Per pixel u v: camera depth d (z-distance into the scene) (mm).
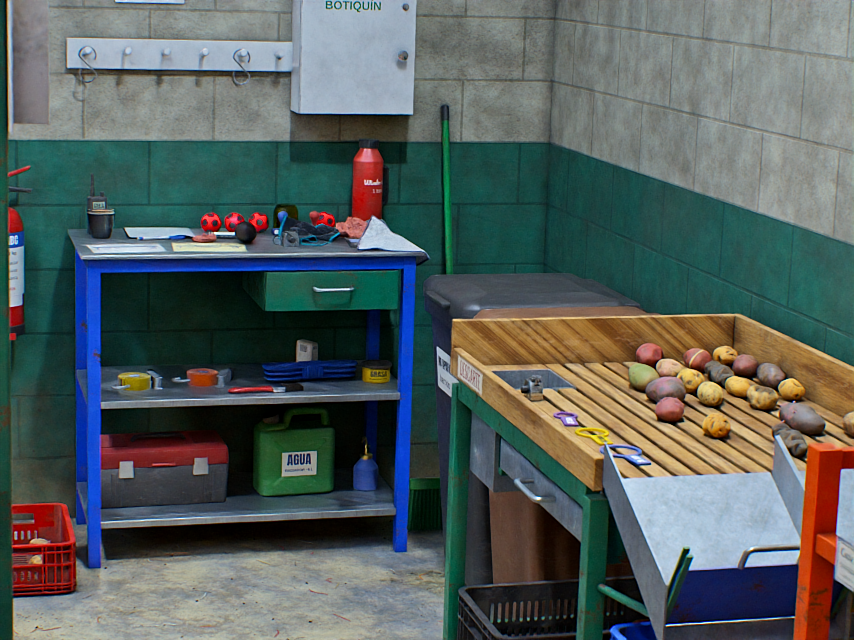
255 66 5777
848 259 4130
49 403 5839
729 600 3261
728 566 3405
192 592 5287
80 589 5281
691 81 4955
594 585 3557
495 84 6006
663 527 3450
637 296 5361
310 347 5757
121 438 5666
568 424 3901
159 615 5099
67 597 5214
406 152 5975
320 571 5500
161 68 5704
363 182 5802
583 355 4511
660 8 5153
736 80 4680
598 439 3786
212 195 5842
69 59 5629
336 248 5526
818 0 4244
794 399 4177
